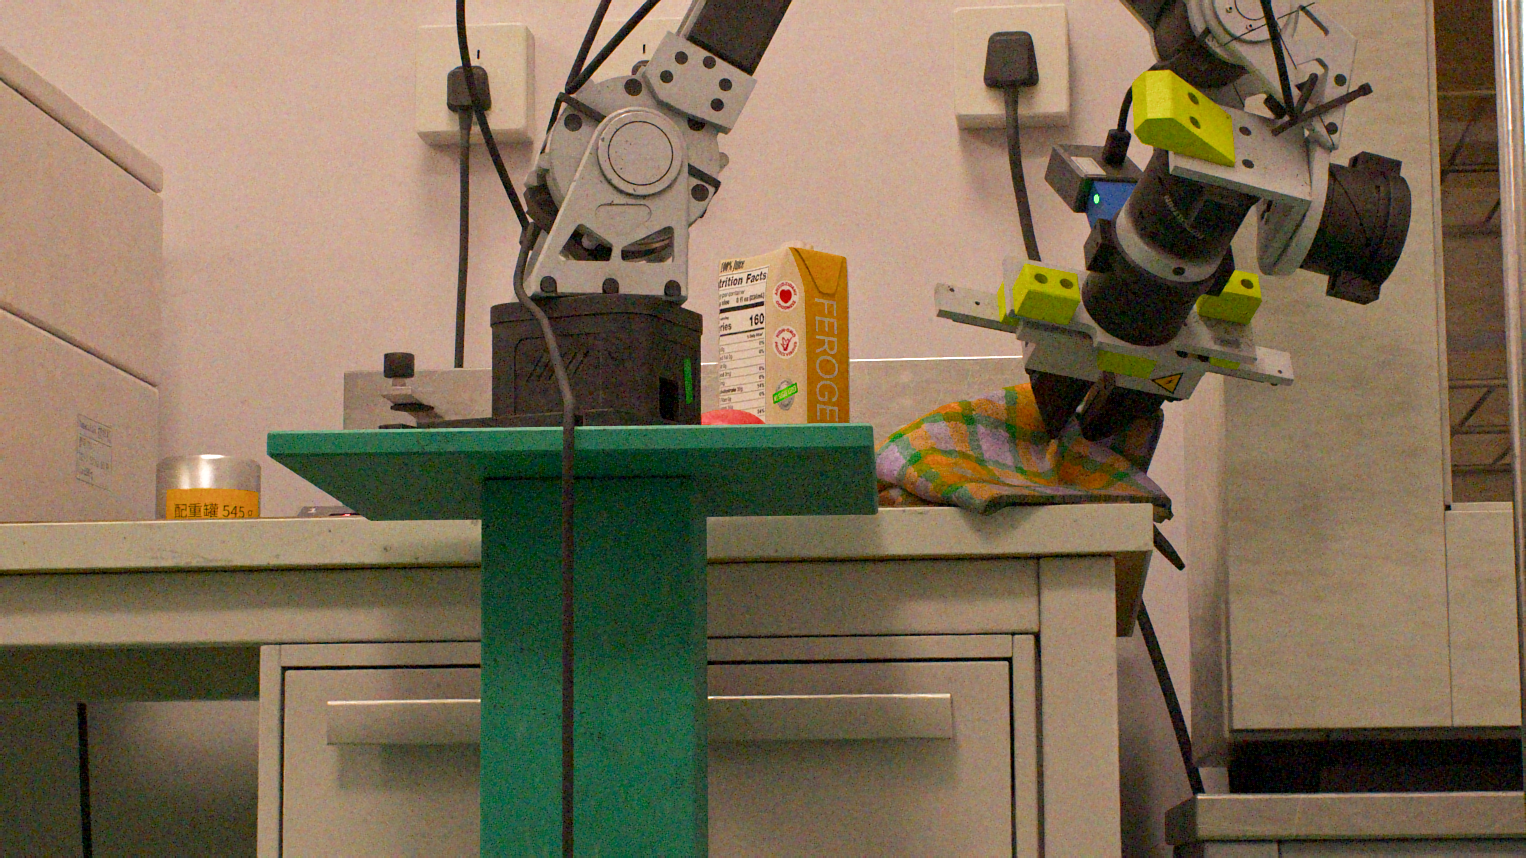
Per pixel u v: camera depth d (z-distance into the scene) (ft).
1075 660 5.495
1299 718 5.671
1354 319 5.756
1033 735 5.502
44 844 7.924
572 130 5.018
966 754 5.510
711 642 5.583
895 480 5.629
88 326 7.204
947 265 7.879
